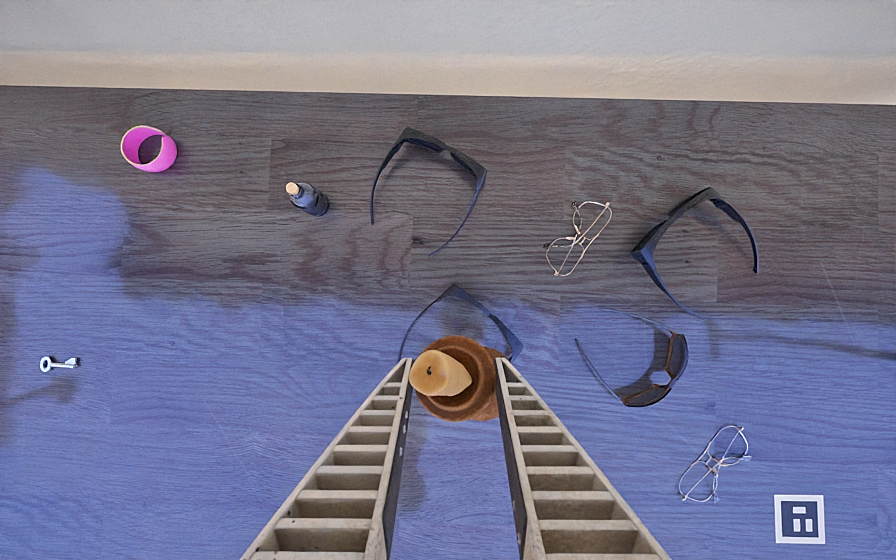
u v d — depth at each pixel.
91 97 0.645
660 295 0.598
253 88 0.793
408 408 0.171
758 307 0.591
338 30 0.609
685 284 0.597
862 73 0.676
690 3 0.531
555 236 0.607
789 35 0.587
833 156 0.595
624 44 0.620
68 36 0.645
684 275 0.597
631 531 0.108
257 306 0.621
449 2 0.543
